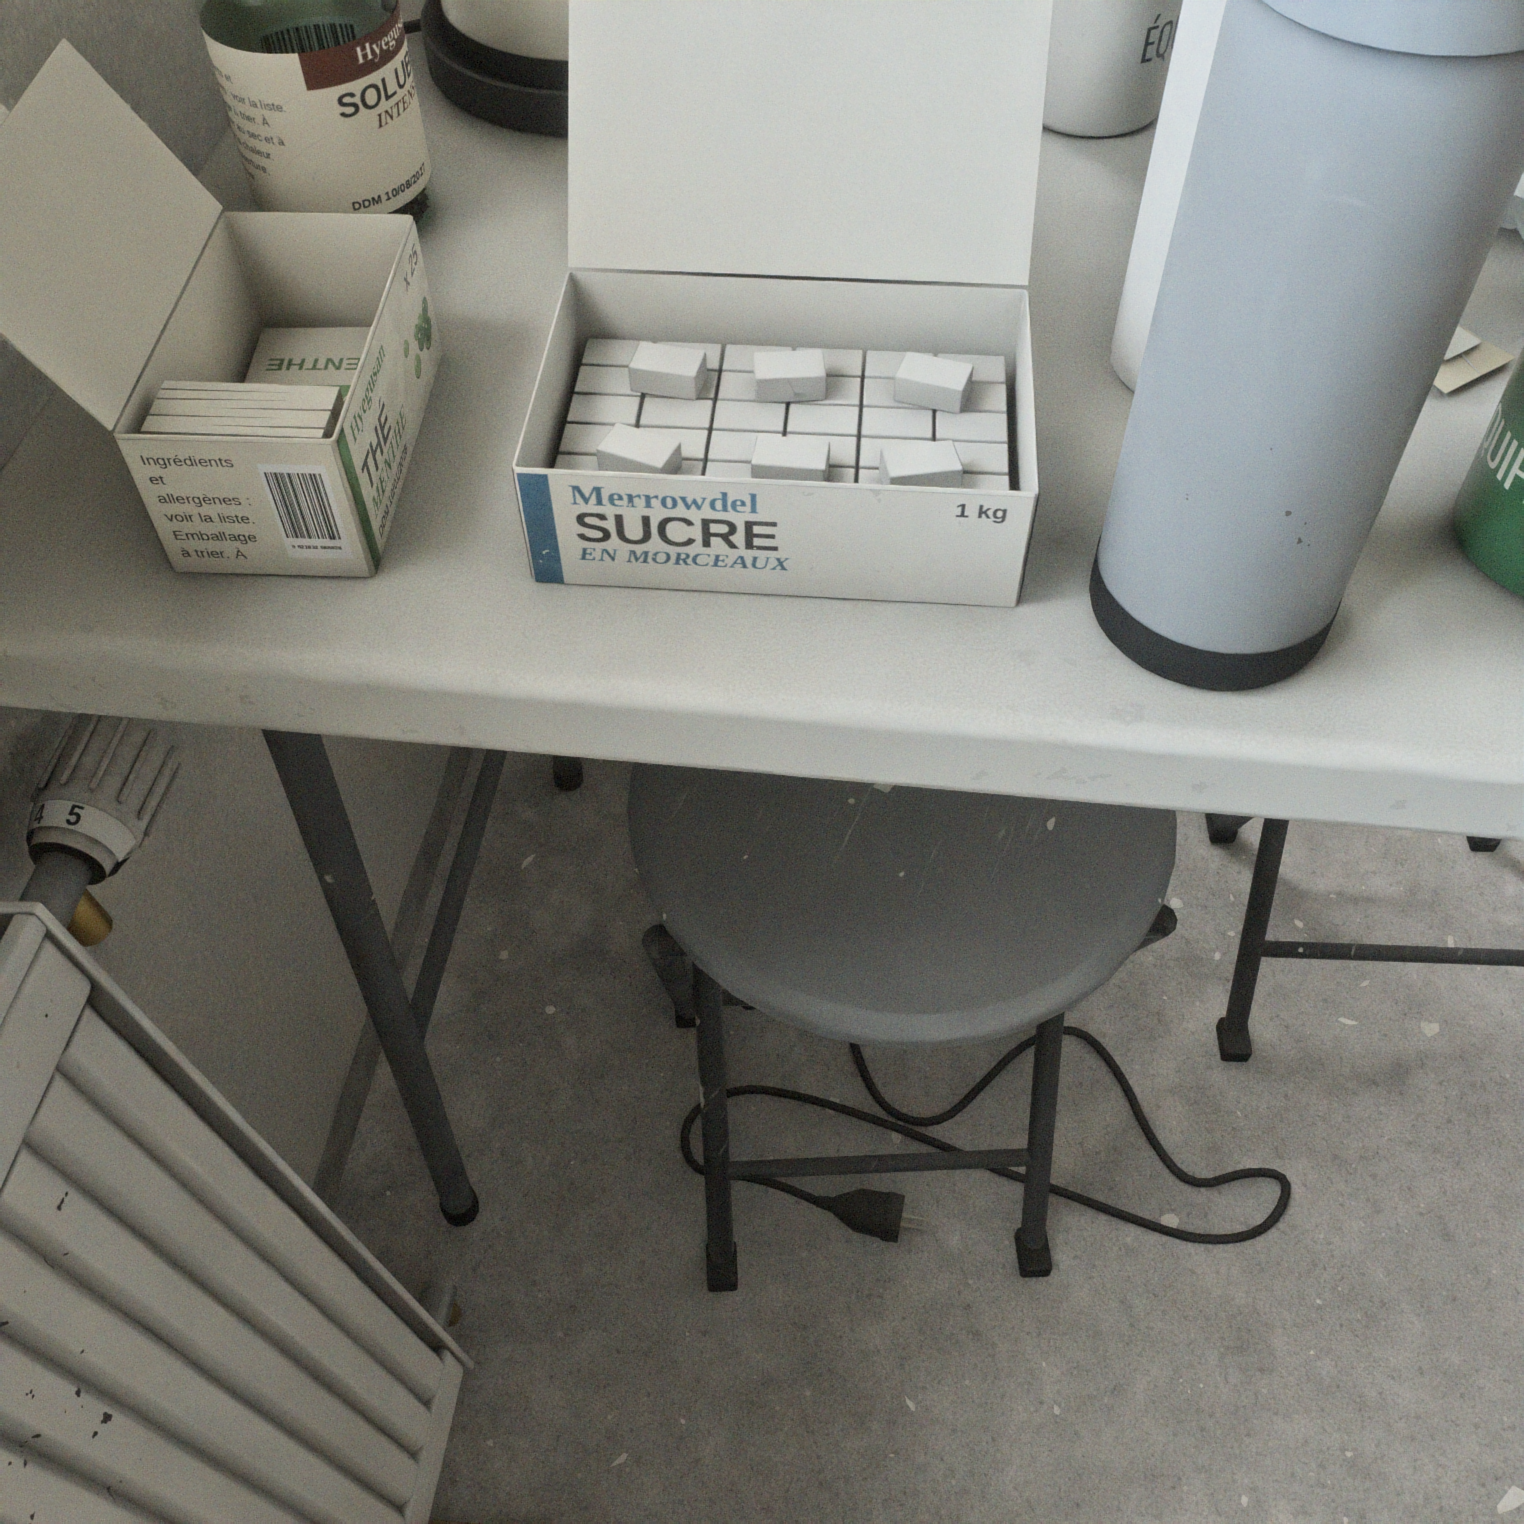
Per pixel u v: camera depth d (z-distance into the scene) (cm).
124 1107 65.7
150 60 74.1
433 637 51.7
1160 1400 105.6
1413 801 49.4
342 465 49.6
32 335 47.0
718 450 53.6
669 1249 112.8
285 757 68.1
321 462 49.3
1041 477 56.6
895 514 49.3
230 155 71.9
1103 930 77.7
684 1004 110.2
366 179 63.1
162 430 49.5
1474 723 48.8
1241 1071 121.5
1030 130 53.5
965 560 50.6
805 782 84.4
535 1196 115.6
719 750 51.7
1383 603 52.3
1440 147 34.3
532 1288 111.1
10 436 65.2
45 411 59.8
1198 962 128.0
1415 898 131.8
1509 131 34.5
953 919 78.5
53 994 60.7
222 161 71.6
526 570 53.7
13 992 58.2
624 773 141.7
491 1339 108.8
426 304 59.1
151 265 52.7
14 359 65.0
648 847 81.5
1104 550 49.7
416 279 57.5
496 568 53.8
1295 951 117.6
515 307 63.8
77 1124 62.3
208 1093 72.0
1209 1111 119.4
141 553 54.5
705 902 79.1
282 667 51.3
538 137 72.6
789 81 53.7
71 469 57.5
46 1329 60.4
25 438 58.8
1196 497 43.9
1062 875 80.1
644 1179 116.3
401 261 55.4
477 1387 106.7
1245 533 44.0
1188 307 40.7
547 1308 110.2
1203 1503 101.4
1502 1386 106.0
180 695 53.0
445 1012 125.8
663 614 52.3
